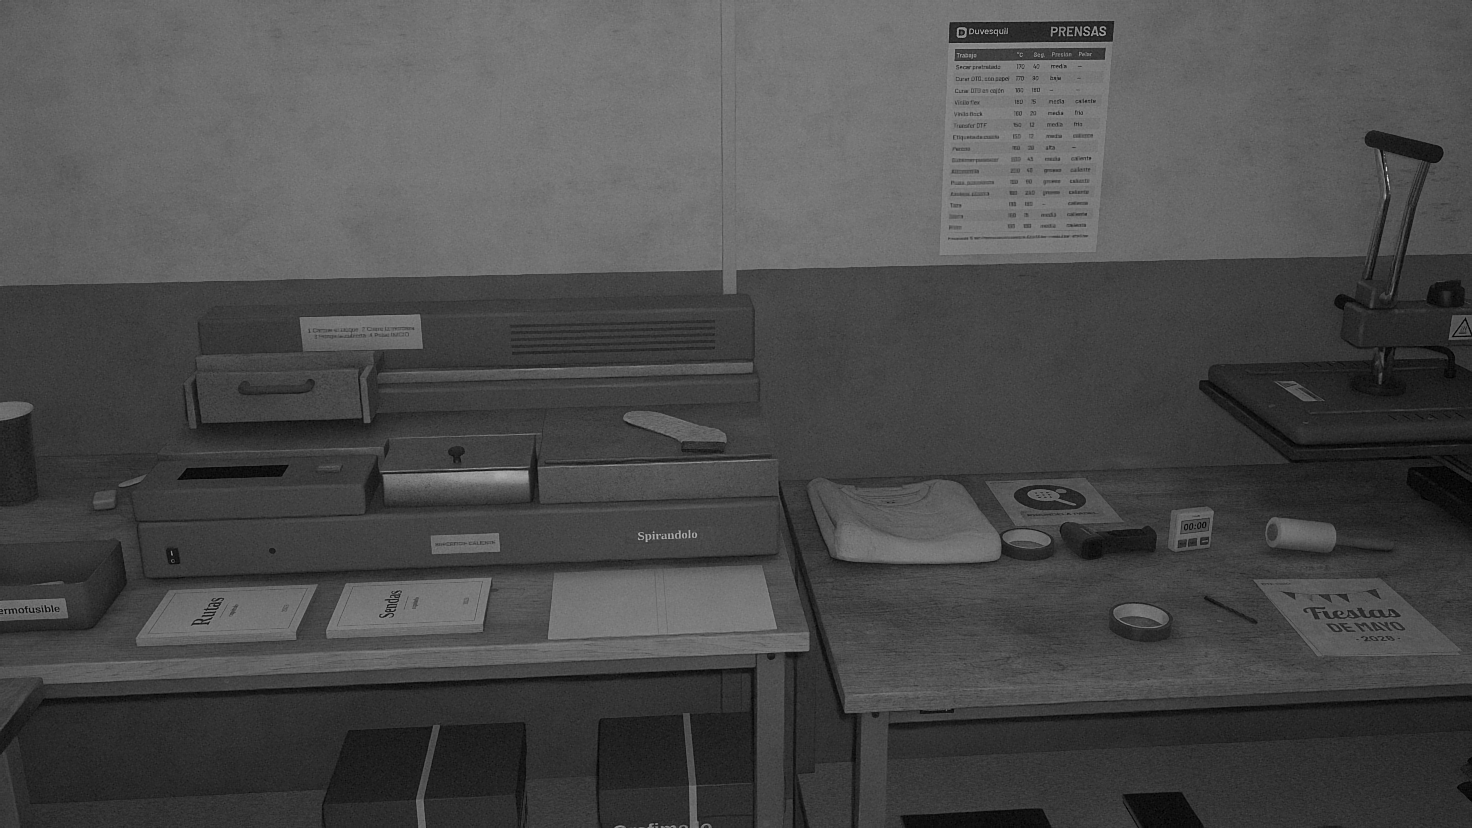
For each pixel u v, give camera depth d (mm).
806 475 2716
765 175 2523
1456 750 2918
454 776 2348
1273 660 2020
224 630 1879
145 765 2795
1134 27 2495
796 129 2502
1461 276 2700
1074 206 2588
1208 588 2247
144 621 1931
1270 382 2559
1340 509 2560
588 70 2439
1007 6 2464
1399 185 2630
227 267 2495
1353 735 3017
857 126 2509
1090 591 2238
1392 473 2733
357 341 2354
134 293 2495
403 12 2382
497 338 2373
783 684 1950
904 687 1950
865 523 2404
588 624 1915
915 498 2579
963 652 2046
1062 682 1961
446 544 2055
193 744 2789
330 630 1878
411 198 2483
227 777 2819
